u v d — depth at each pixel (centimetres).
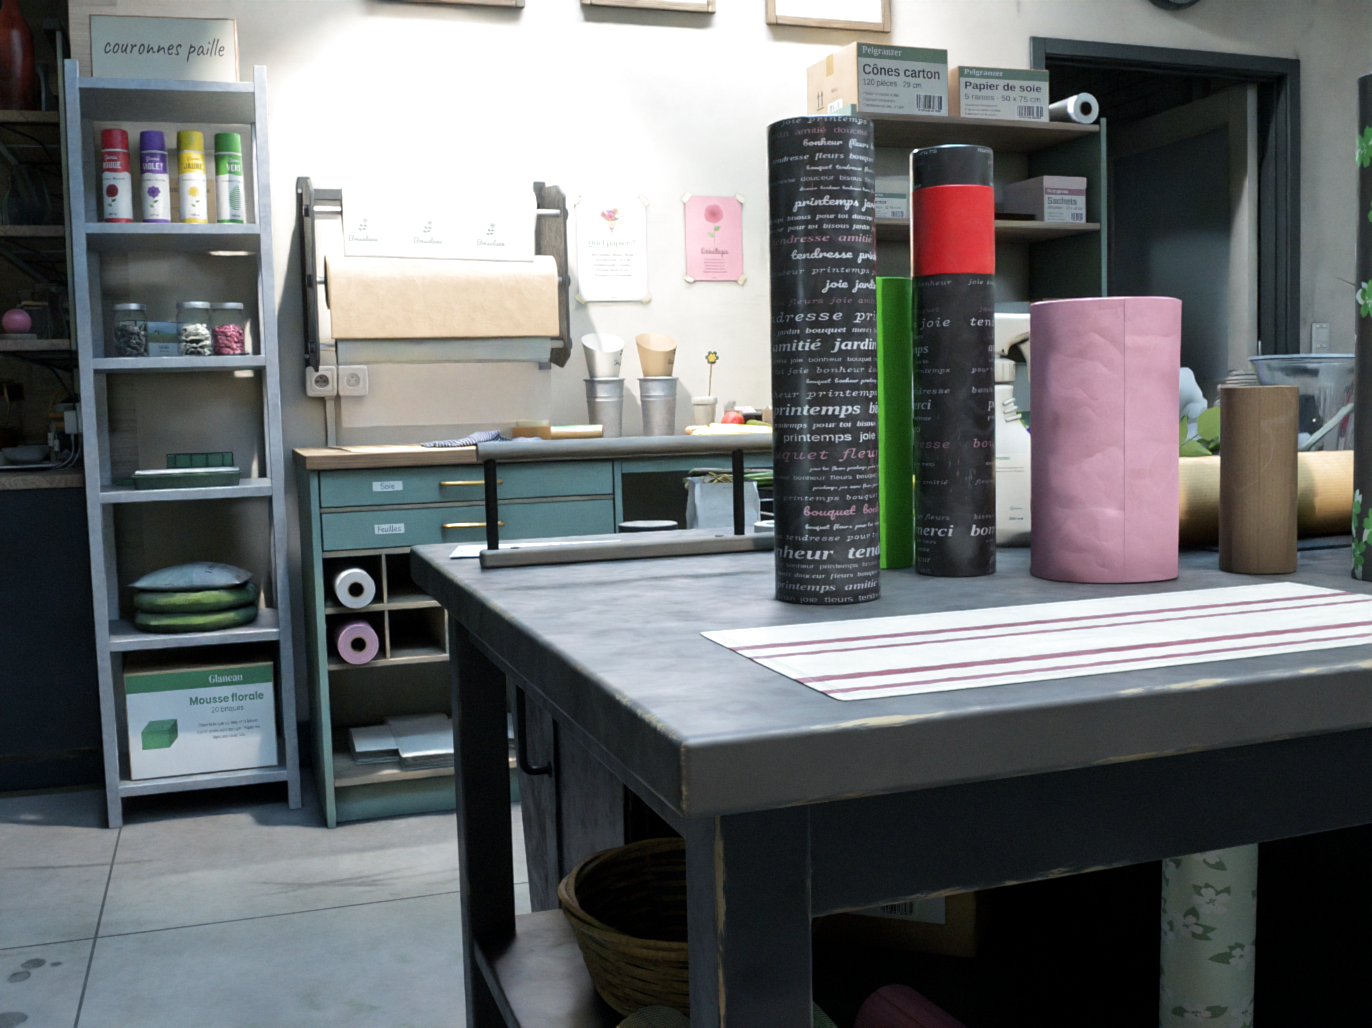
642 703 59.2
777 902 59.7
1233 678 61.5
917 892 63.1
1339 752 70.7
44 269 439.3
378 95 378.2
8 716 362.6
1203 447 142.3
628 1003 107.3
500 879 126.4
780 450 86.2
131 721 334.4
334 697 380.8
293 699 342.3
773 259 85.5
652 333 402.4
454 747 127.6
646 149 404.1
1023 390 427.9
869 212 84.5
